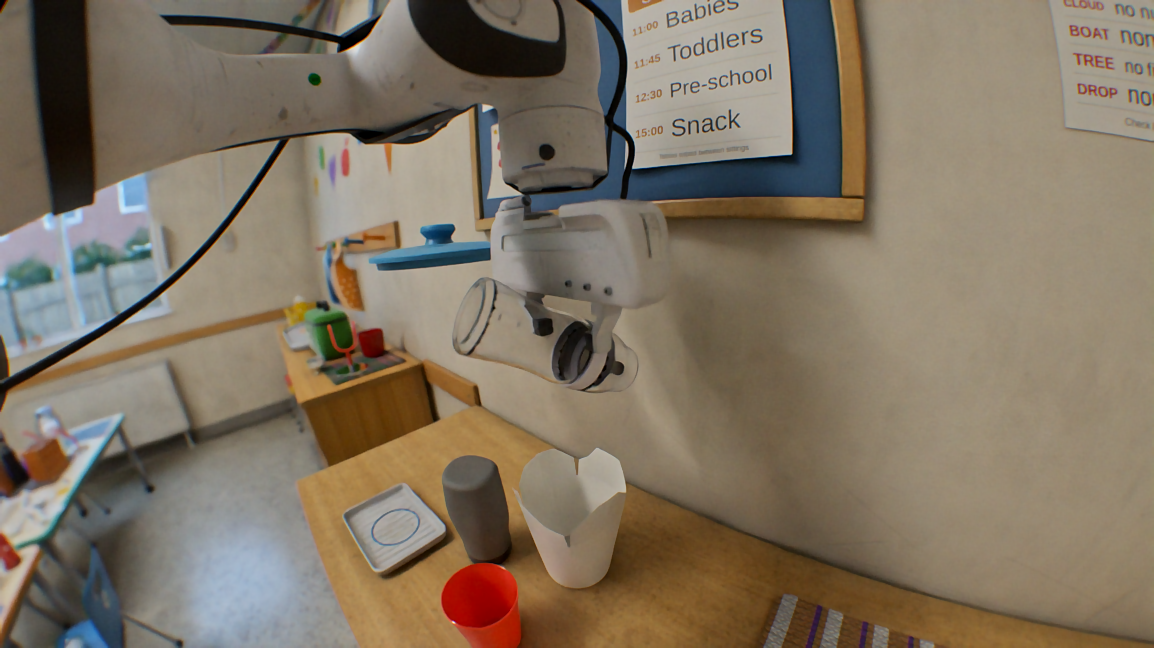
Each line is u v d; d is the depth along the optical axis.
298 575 0.938
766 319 0.347
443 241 0.412
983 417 0.213
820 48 0.227
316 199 1.774
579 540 0.302
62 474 0.523
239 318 1.838
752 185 0.310
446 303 0.812
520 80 0.192
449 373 0.870
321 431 0.773
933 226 0.219
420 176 0.766
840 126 0.241
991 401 0.206
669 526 0.434
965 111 0.172
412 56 0.153
